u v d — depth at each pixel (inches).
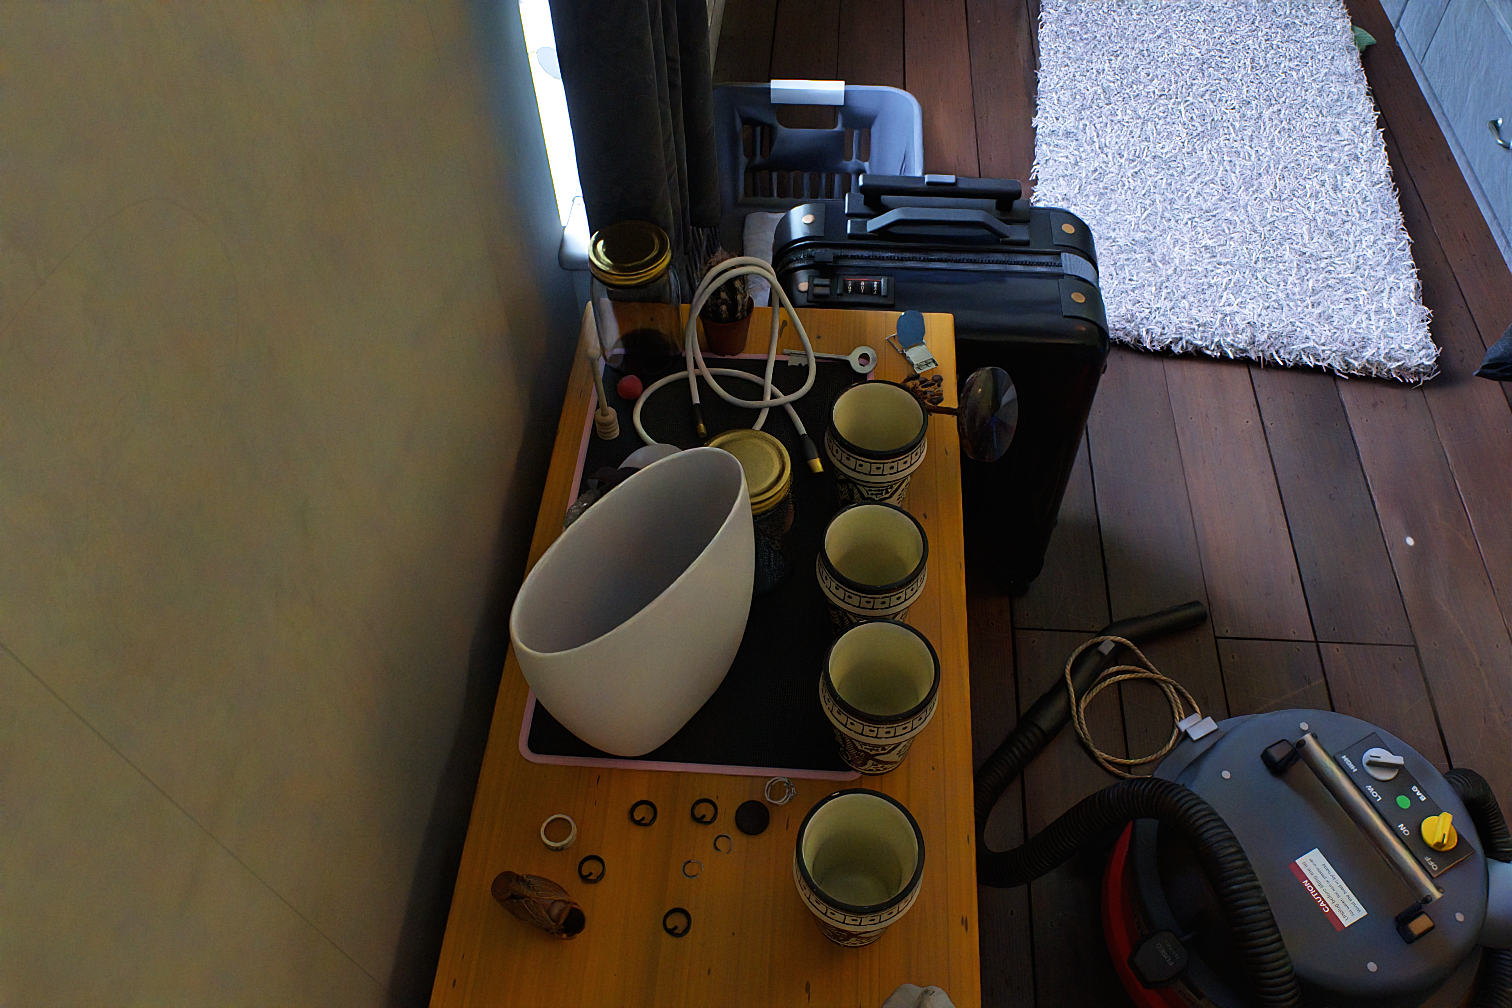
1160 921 43.53
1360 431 70.12
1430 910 40.23
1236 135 85.49
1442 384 72.37
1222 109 87.08
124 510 18.96
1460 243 80.52
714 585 29.85
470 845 32.61
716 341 43.14
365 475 29.12
